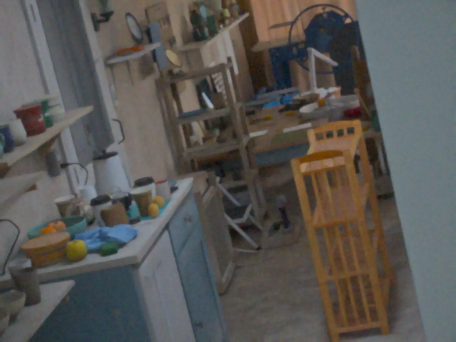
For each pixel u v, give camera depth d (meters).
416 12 0.735
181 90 8.088
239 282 6.545
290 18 11.435
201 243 5.145
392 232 6.819
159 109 7.375
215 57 9.848
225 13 9.733
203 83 8.924
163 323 4.218
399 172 0.760
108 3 6.635
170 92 7.720
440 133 0.751
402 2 0.735
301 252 6.855
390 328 5.260
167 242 4.520
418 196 0.762
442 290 0.775
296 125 8.433
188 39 8.813
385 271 5.844
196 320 4.741
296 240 7.120
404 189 0.762
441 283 0.774
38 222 4.783
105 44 6.391
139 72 7.043
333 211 5.110
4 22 4.859
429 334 0.783
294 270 6.523
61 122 4.763
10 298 3.707
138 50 6.453
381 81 0.748
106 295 4.047
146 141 6.872
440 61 0.740
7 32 4.870
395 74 0.746
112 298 4.047
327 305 5.215
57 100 4.803
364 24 0.741
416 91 0.747
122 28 6.842
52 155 5.027
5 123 4.367
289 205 8.117
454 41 0.736
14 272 3.780
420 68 0.743
